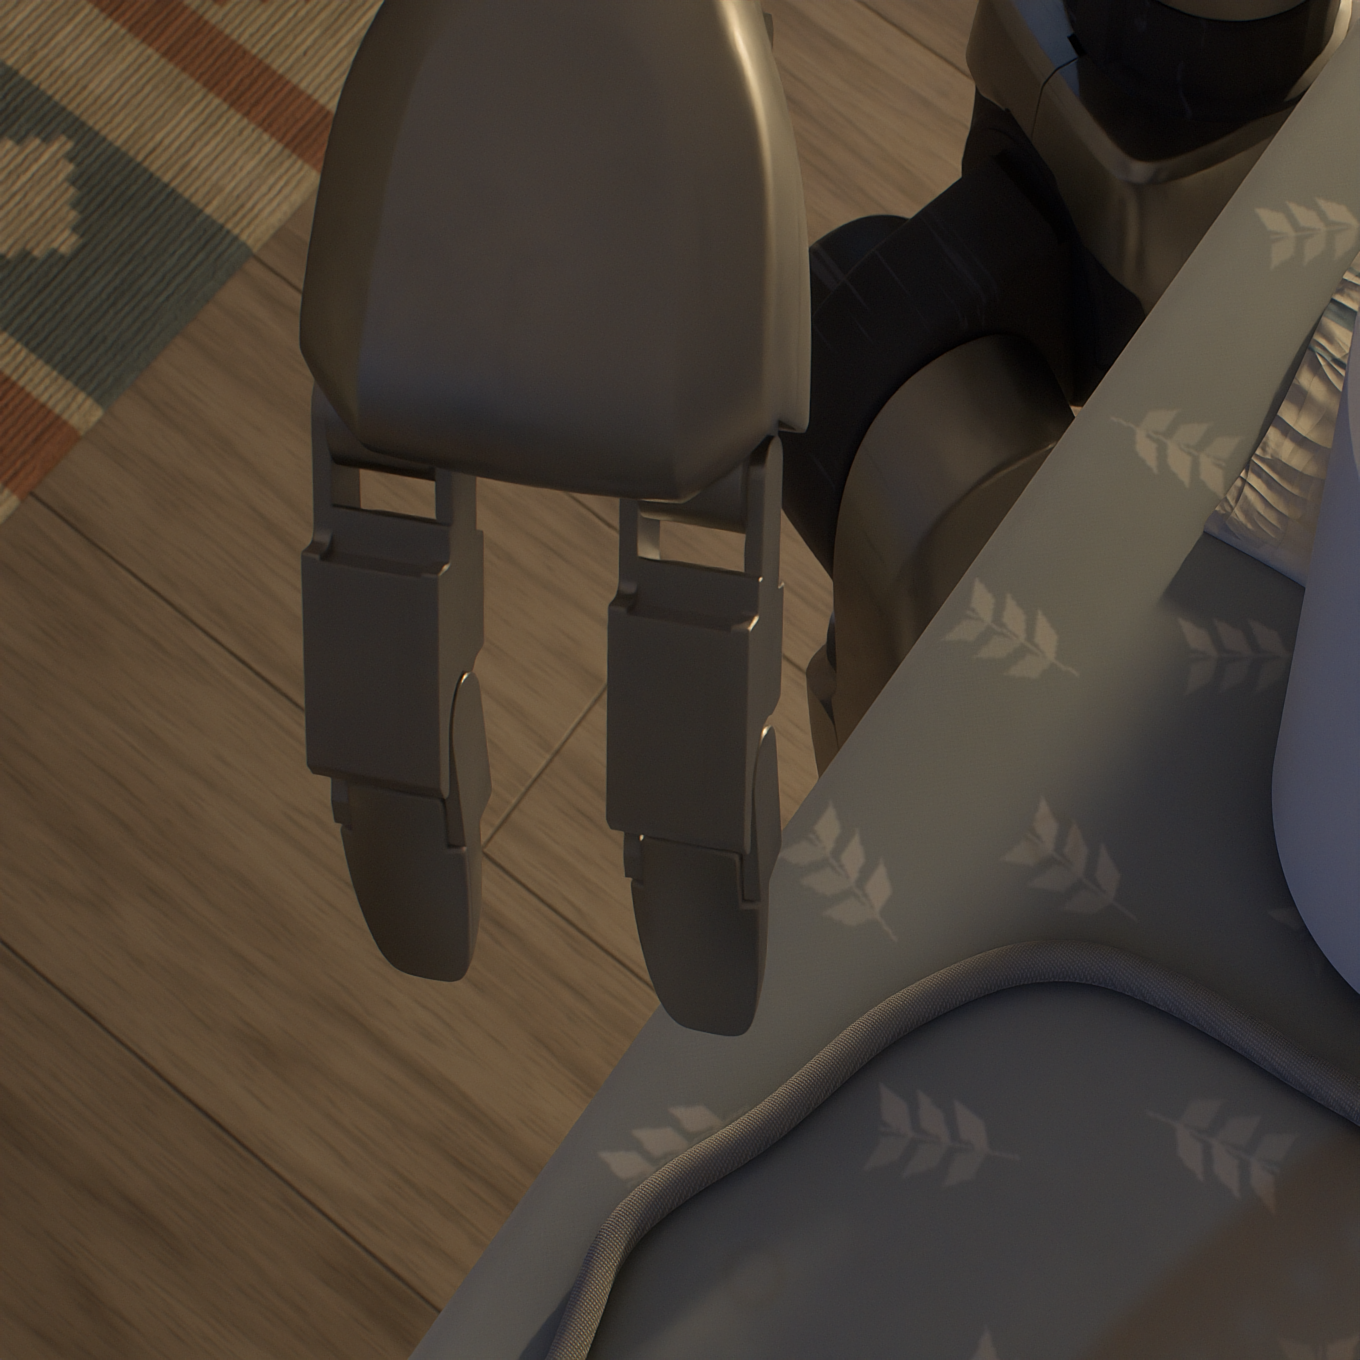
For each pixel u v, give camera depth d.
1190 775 0.649
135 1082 1.595
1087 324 0.978
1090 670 0.659
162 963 1.628
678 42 0.489
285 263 1.850
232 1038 1.612
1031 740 0.649
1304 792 0.605
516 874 1.673
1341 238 0.722
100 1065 1.597
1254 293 0.711
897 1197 0.597
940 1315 0.587
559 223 0.492
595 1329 0.574
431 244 0.496
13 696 1.694
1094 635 0.663
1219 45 0.918
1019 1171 0.602
